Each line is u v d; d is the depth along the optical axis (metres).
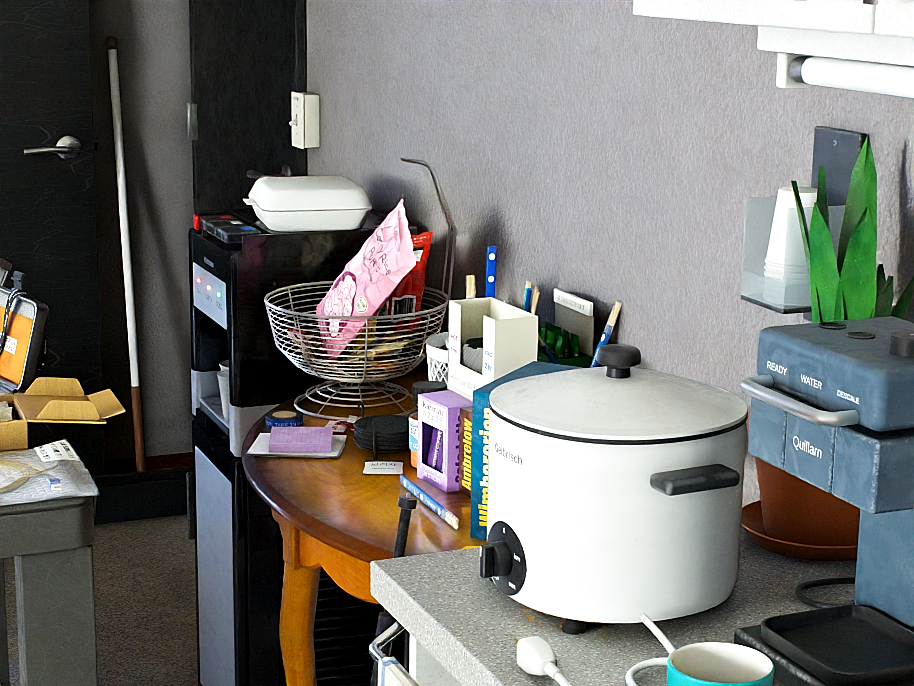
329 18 3.562
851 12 1.390
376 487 2.445
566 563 1.556
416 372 3.112
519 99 2.736
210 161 4.518
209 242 3.130
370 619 3.253
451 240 3.043
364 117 3.411
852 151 1.911
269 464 2.547
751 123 2.120
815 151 1.976
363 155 3.434
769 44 1.665
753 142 2.119
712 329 2.243
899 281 1.873
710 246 2.232
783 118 2.055
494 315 2.495
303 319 2.956
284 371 3.067
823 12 1.425
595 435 1.520
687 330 2.303
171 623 3.904
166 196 4.688
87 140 4.428
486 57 2.842
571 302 2.544
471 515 2.233
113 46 4.533
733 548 1.610
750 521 1.858
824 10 1.423
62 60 4.364
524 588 1.592
